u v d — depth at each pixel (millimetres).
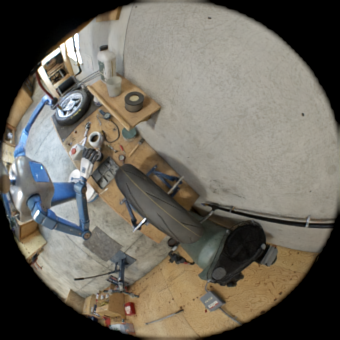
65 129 693
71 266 920
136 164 934
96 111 833
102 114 833
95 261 1236
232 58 125
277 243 522
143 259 1589
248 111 217
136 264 1522
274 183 296
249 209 572
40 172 342
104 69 265
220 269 479
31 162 257
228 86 201
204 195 999
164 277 1239
